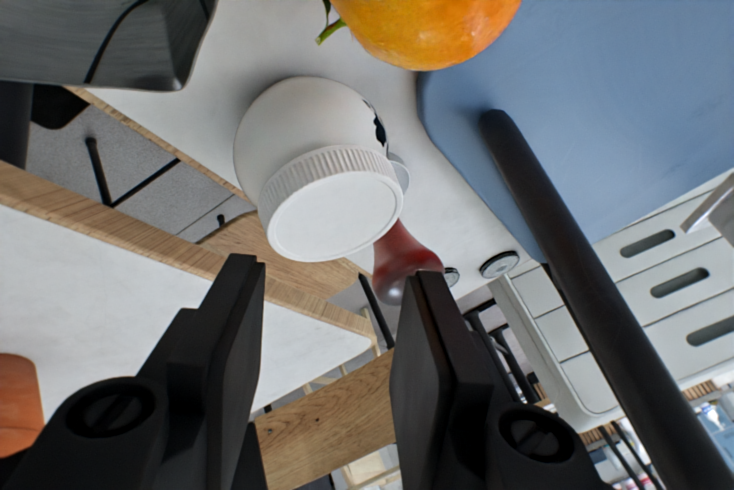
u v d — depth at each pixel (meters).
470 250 0.456
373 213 0.218
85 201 0.278
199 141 0.244
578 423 1.336
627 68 0.295
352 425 0.993
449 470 0.063
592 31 0.259
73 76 0.104
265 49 0.215
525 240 0.451
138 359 0.409
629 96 0.319
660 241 1.356
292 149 0.197
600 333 0.171
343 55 0.232
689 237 1.328
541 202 0.208
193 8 0.114
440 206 0.374
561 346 1.275
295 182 0.188
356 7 0.146
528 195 0.213
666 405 0.150
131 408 0.056
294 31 0.213
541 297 1.353
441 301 0.085
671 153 0.409
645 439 0.152
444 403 0.066
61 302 0.312
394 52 0.156
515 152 0.228
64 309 0.319
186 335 0.066
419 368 0.079
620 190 0.434
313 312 0.456
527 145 0.233
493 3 0.142
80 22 0.122
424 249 0.265
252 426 3.164
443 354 0.071
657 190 0.463
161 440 0.054
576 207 0.431
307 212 0.201
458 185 0.359
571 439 0.059
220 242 0.789
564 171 0.371
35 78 0.099
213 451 0.067
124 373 0.421
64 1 0.127
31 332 0.327
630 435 4.322
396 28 0.145
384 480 2.339
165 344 0.076
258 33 0.208
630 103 0.327
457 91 0.261
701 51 0.306
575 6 0.240
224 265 0.089
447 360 0.070
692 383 1.320
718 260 1.279
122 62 0.113
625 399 0.159
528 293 1.368
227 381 0.066
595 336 0.173
